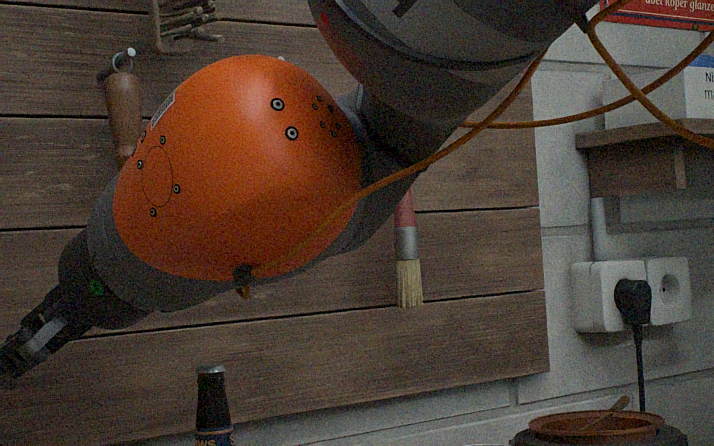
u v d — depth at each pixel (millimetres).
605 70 1462
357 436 1196
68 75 1002
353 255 1176
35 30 987
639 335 1366
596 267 1367
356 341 1172
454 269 1257
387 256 1202
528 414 1342
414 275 1150
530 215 1331
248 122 634
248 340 1095
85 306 793
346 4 563
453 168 1264
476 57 563
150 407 1030
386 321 1196
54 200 988
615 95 1403
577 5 557
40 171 982
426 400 1252
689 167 1549
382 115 716
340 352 1159
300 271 710
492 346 1284
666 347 1498
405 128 698
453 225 1259
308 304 1139
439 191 1250
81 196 1003
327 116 667
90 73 1015
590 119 1437
